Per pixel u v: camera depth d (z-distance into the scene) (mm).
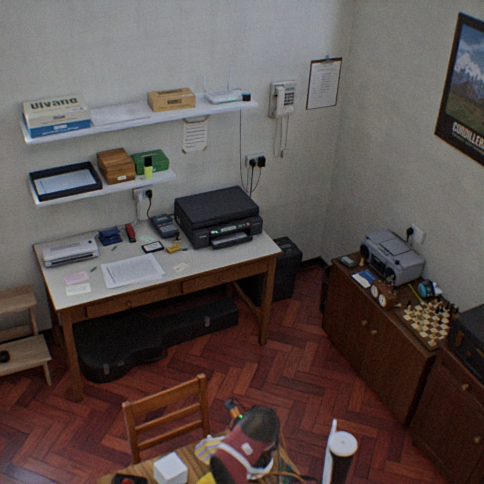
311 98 3807
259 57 3490
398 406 3364
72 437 3264
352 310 3604
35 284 3625
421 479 3134
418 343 3119
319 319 4167
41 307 3734
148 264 3359
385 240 3623
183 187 3742
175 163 3624
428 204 3404
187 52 3275
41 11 2805
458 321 2758
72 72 3045
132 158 3340
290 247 4158
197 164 3698
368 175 3859
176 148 3572
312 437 3356
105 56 3079
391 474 3160
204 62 3353
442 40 3007
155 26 3112
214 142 3668
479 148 2938
